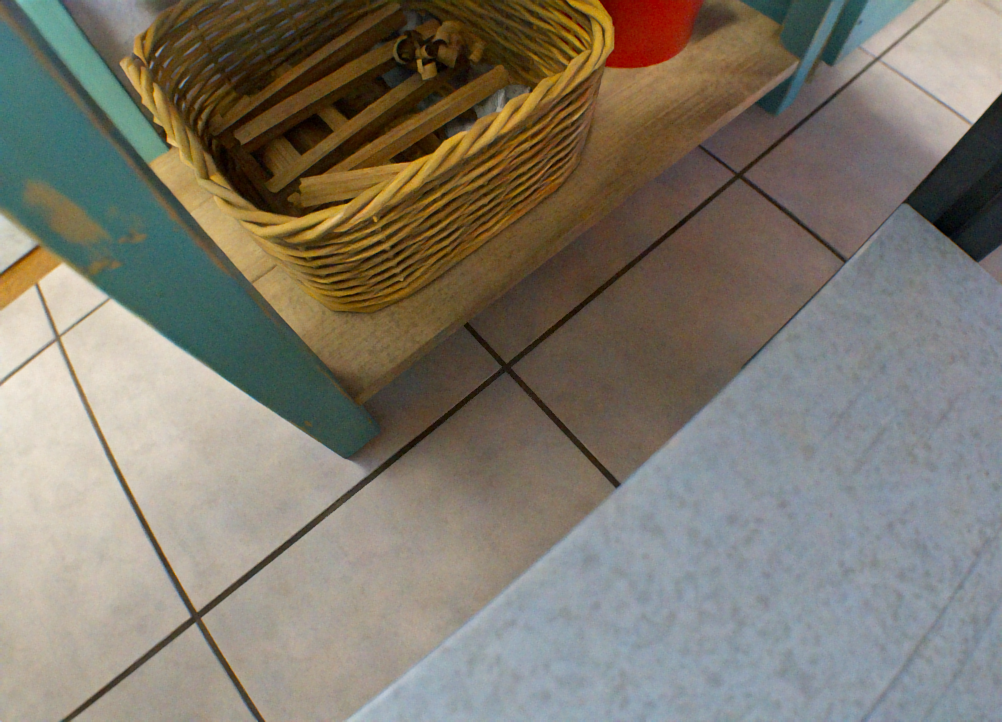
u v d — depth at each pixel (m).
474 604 0.362
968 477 0.165
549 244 0.391
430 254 0.350
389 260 0.322
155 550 0.380
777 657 0.146
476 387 0.428
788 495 0.166
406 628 0.356
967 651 0.142
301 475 0.402
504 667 0.148
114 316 0.463
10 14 0.092
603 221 0.489
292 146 0.380
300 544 0.381
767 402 0.179
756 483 0.168
